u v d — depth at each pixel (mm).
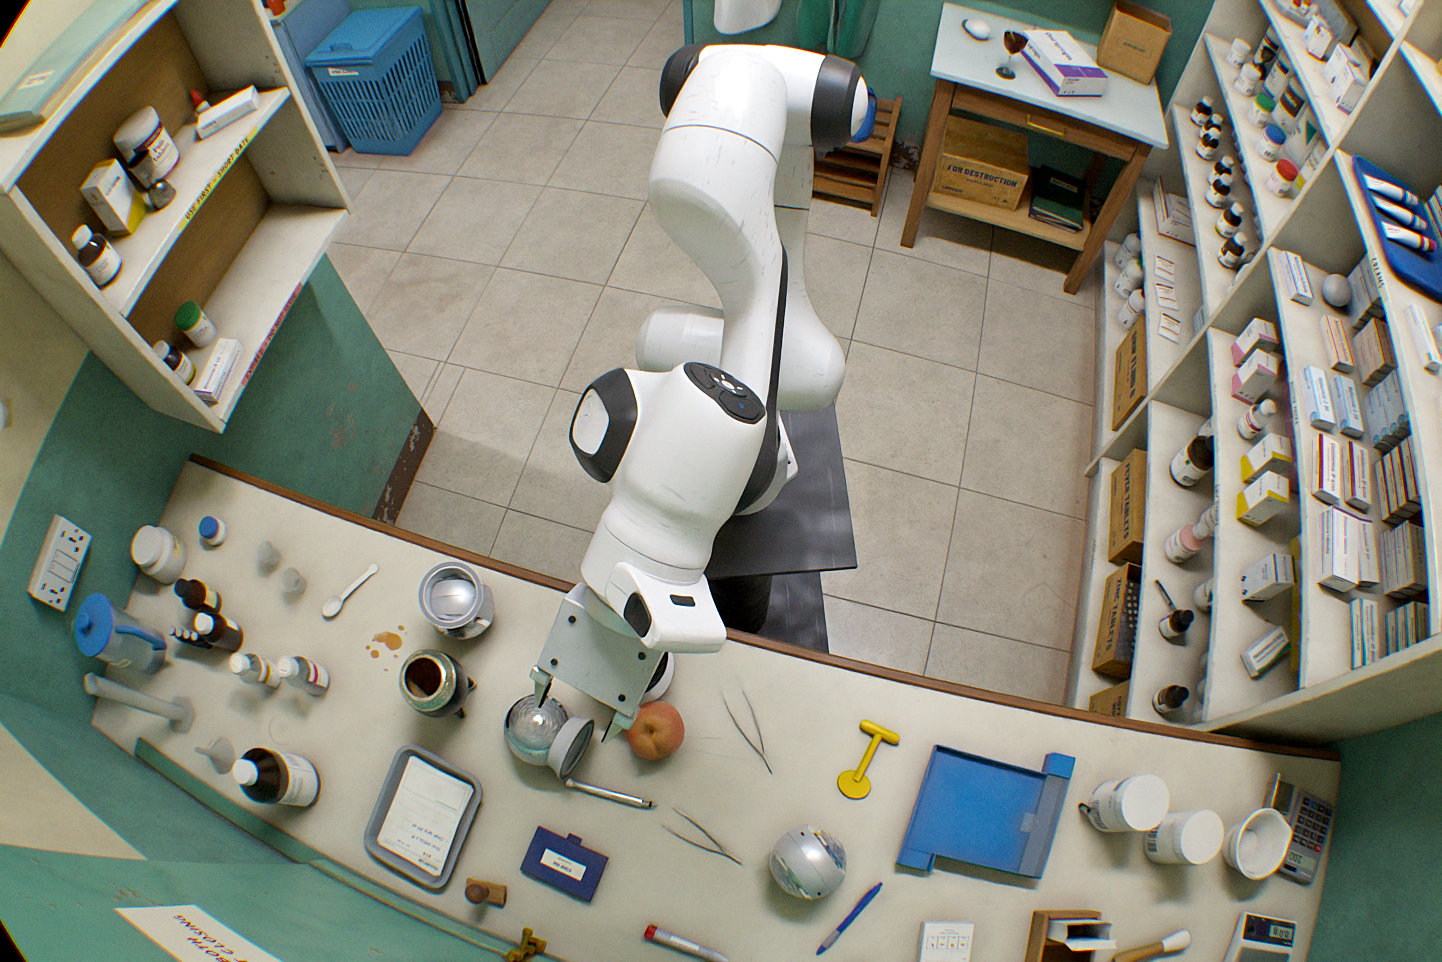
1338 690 782
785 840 901
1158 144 1779
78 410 879
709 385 539
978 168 2231
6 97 518
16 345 709
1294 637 1175
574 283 2460
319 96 2482
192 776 945
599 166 2697
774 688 1062
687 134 609
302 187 1176
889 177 2698
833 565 1191
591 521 2122
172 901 470
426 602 998
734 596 1620
